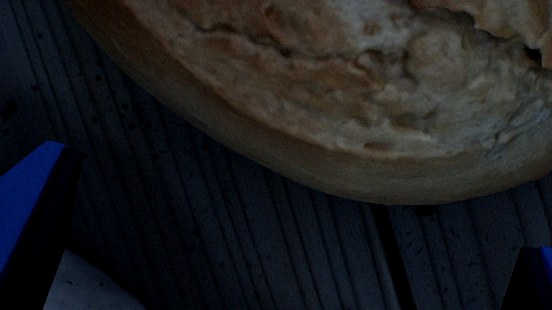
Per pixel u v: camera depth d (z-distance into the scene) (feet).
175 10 0.824
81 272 1.141
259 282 1.143
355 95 0.816
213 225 1.142
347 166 0.856
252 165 1.118
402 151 0.843
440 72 0.810
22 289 0.349
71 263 1.146
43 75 1.151
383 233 1.117
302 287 1.133
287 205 1.118
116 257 1.176
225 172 1.126
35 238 0.376
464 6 0.791
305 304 1.137
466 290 1.093
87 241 1.181
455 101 0.823
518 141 0.871
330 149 0.839
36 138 1.169
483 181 0.898
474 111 0.829
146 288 1.176
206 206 1.139
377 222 1.109
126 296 1.151
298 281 1.133
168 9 0.826
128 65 0.890
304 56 0.809
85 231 1.179
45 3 1.133
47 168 0.414
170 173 1.141
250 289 1.147
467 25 0.813
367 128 0.832
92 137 1.153
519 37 0.812
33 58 1.150
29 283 0.353
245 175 1.122
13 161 1.181
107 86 1.137
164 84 0.866
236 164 1.122
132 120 1.138
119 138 1.146
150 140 1.138
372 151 0.843
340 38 0.801
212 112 0.856
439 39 0.804
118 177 1.156
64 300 1.091
